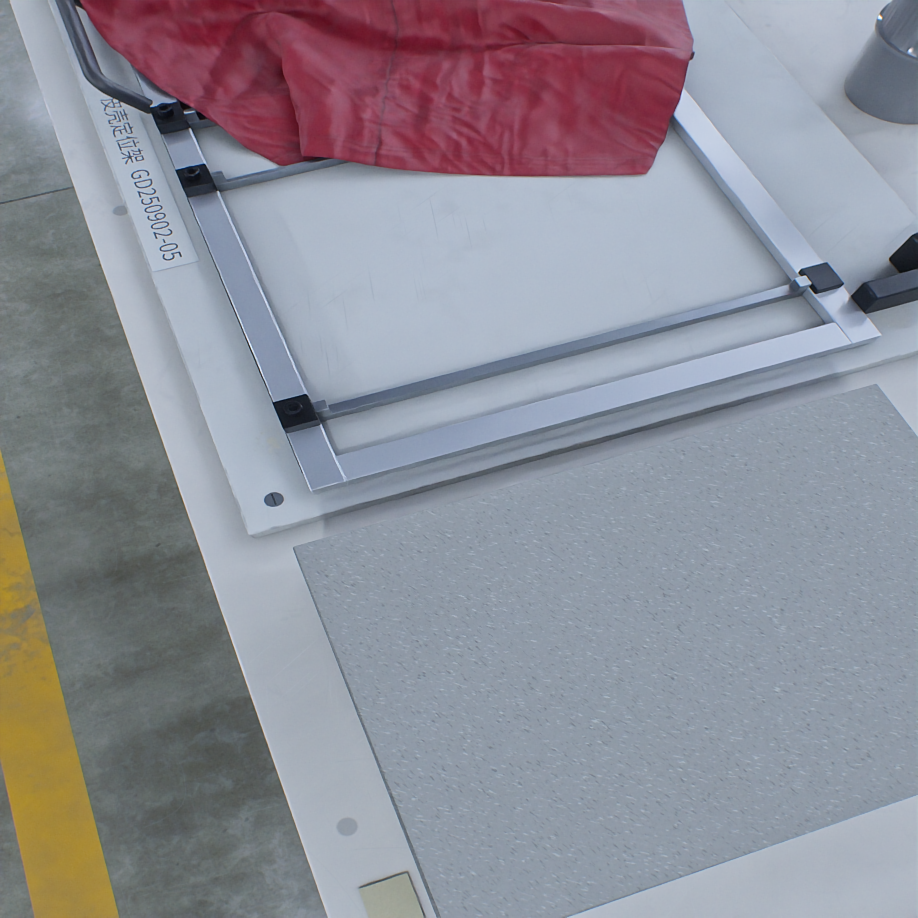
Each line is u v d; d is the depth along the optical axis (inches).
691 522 15.18
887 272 20.15
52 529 49.46
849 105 23.09
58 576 48.24
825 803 13.18
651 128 21.92
